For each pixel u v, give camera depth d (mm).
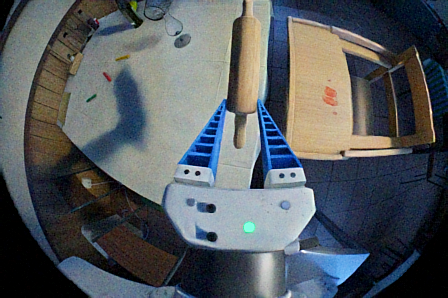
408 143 220
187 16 439
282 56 1187
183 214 64
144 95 367
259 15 403
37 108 271
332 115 311
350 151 260
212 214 66
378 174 764
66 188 299
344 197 784
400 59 281
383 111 920
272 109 1071
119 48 452
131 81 389
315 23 380
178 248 787
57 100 449
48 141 349
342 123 301
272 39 1250
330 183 848
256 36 180
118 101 376
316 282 124
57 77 430
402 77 962
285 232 53
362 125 441
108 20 570
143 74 389
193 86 355
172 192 77
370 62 1078
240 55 177
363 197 736
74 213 383
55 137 419
